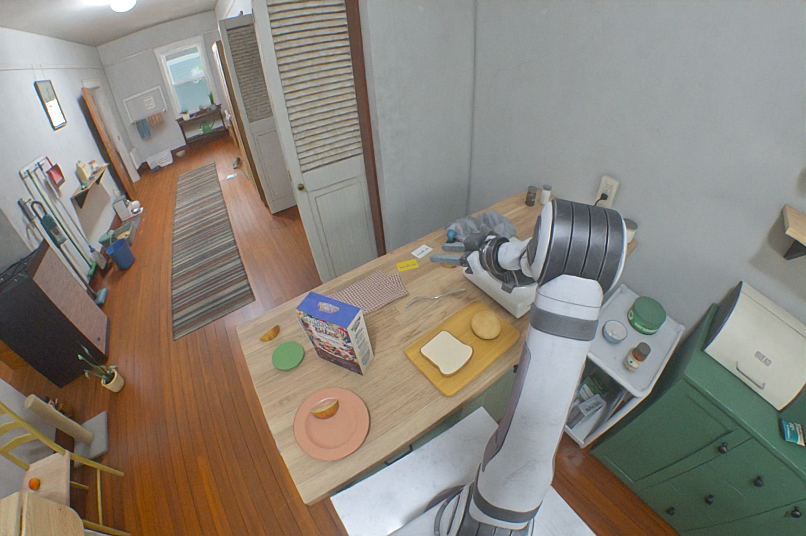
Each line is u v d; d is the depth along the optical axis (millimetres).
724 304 775
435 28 1166
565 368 206
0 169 1170
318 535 1072
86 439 1194
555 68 1065
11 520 377
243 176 4119
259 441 1410
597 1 775
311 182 1465
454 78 1381
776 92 466
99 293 2248
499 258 534
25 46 1417
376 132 1345
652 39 705
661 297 1091
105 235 2573
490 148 1595
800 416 491
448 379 713
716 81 605
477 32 1270
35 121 1669
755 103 534
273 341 829
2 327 1046
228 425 1466
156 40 4122
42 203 1698
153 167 5152
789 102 446
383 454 595
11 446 642
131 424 1391
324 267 1804
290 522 1108
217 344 1897
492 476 221
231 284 2350
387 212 1617
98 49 3465
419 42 1170
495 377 734
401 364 766
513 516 210
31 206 1467
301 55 1101
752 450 534
